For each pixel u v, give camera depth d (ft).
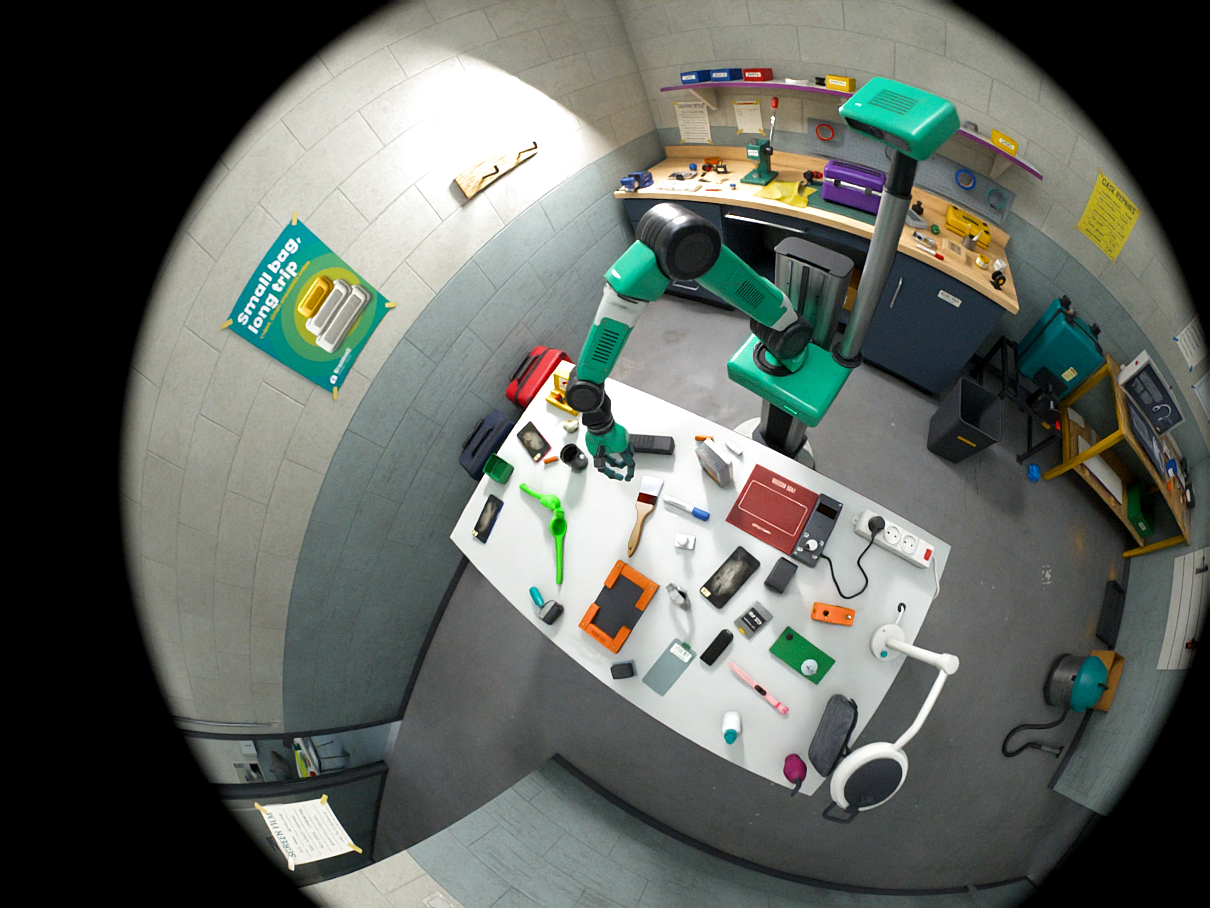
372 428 3.255
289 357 1.765
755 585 2.379
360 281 2.192
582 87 2.520
